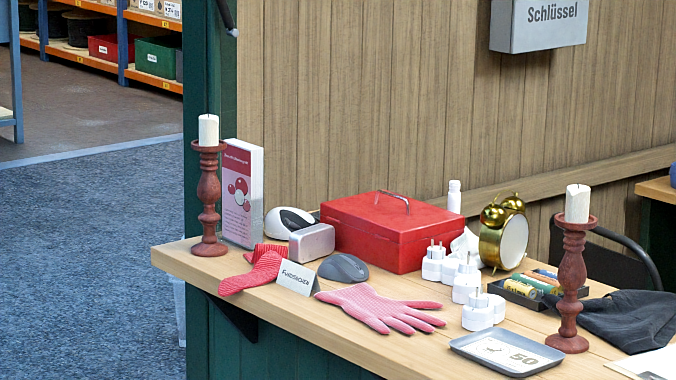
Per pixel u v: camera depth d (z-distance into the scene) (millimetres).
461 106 3408
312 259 2709
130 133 7465
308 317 2417
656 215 3922
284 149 3061
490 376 2183
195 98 2841
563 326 2297
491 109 3483
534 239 3717
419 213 2737
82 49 9223
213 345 2959
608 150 3843
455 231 2716
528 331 2374
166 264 2744
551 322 2417
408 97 3280
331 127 3138
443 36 3311
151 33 9156
